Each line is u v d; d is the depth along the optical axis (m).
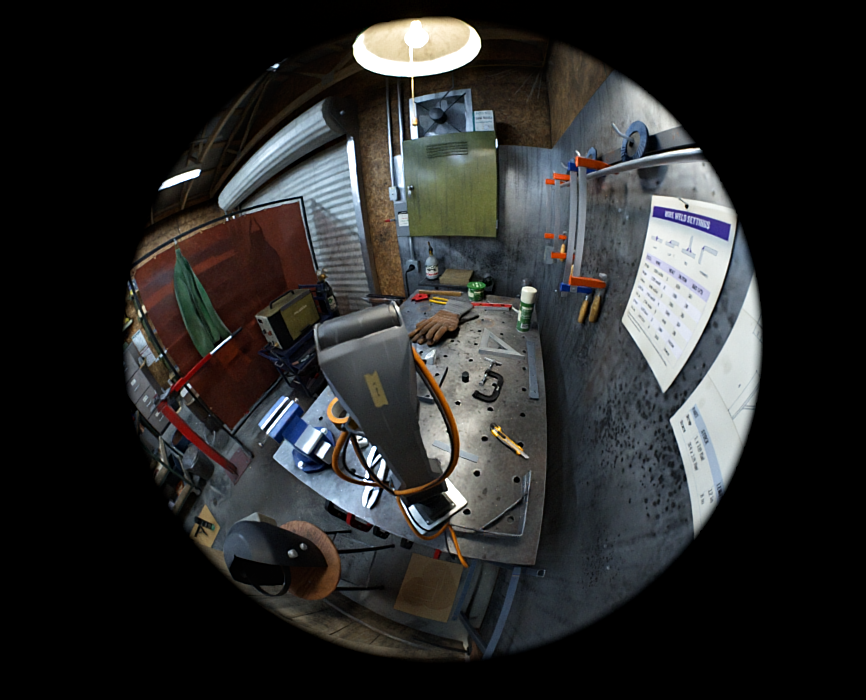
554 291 1.061
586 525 0.271
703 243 0.105
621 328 0.364
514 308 1.082
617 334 0.380
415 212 1.241
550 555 0.335
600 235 0.463
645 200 0.222
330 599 0.375
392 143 1.158
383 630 0.277
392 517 0.356
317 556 0.341
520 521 0.321
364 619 0.321
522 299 0.829
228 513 0.672
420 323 0.964
